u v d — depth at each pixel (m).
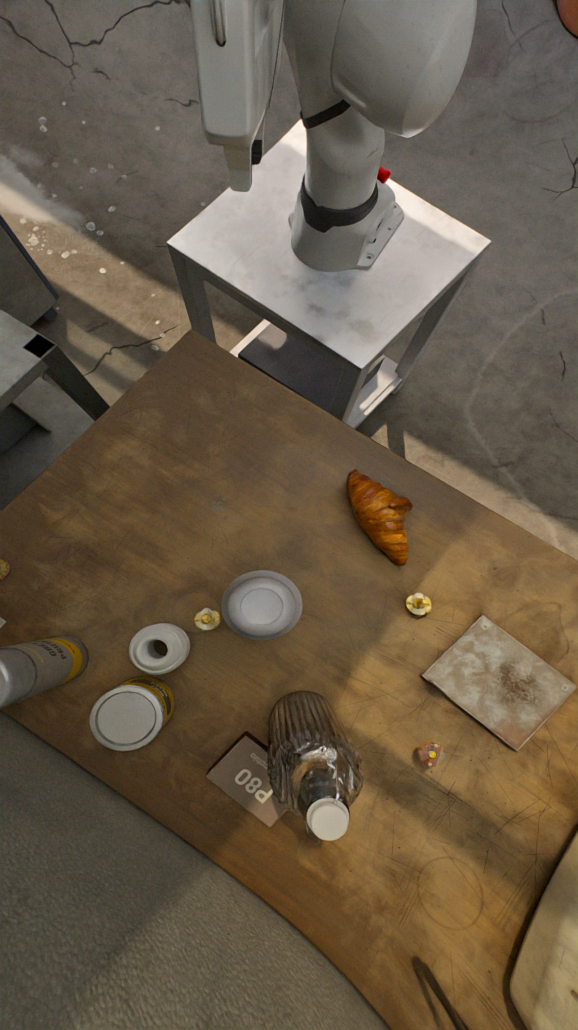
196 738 0.657
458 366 1.719
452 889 0.632
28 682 0.510
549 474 1.653
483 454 1.662
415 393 1.698
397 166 1.860
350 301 0.969
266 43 0.430
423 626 0.690
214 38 0.363
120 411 0.739
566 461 1.663
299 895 0.627
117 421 0.736
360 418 1.532
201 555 0.702
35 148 1.836
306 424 0.742
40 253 1.766
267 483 0.724
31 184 1.812
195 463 0.727
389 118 0.659
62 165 1.829
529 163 1.869
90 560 0.698
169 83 1.894
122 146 1.849
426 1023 0.613
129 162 1.839
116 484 0.719
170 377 0.751
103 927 0.458
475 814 0.648
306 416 0.744
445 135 1.884
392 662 0.680
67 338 1.709
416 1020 0.613
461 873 0.635
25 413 0.955
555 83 1.914
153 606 0.688
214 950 0.516
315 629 0.686
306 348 1.449
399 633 0.688
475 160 1.869
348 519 0.716
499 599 0.699
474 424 1.681
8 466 1.048
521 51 1.931
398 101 0.639
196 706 0.665
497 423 1.683
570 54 1.927
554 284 1.784
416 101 0.635
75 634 0.679
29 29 1.898
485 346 1.735
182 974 0.474
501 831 0.645
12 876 0.446
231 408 0.744
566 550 1.607
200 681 0.671
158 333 1.719
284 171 1.019
